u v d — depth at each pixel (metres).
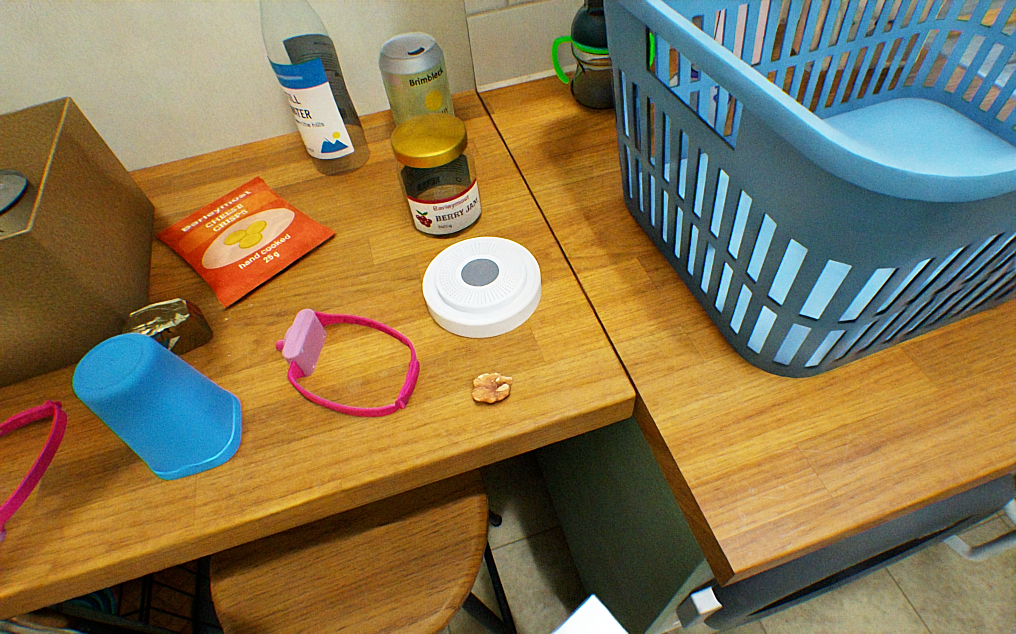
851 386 0.385
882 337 0.370
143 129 0.601
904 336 0.392
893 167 0.212
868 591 1.094
